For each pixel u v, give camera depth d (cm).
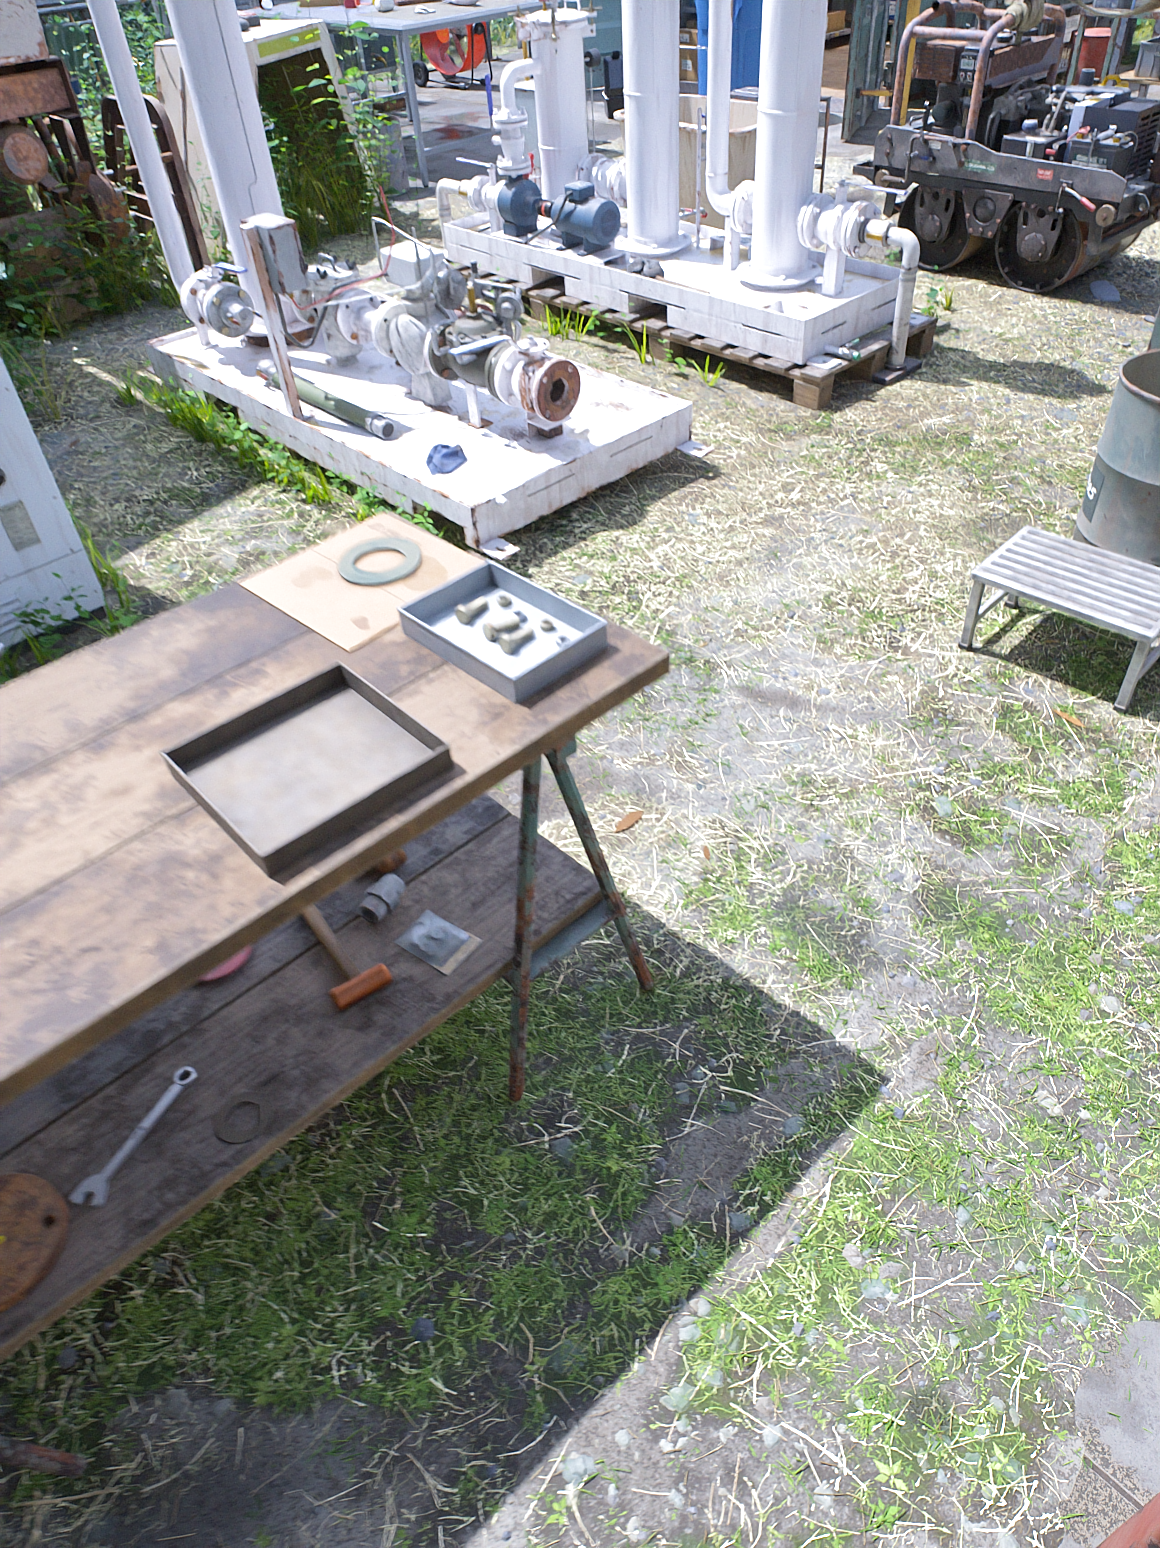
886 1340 154.3
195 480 380.5
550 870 185.9
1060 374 408.5
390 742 137.8
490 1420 149.3
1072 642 279.1
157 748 140.0
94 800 132.8
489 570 163.8
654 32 411.2
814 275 423.8
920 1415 146.9
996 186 463.1
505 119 452.2
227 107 371.5
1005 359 422.9
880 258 525.7
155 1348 159.0
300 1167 179.6
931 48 460.9
